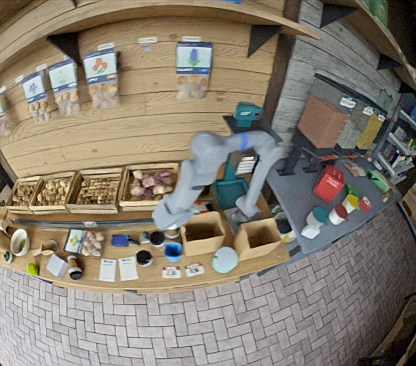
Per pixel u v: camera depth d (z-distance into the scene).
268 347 0.848
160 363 0.727
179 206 0.472
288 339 0.877
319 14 0.454
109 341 0.784
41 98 0.470
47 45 0.372
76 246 0.633
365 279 1.151
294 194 0.996
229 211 0.867
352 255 1.426
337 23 0.471
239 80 0.741
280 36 0.593
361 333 0.648
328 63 0.679
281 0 0.429
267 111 0.920
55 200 0.776
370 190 1.078
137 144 0.901
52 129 0.681
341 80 0.762
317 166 1.229
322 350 0.688
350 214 0.889
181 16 0.481
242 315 1.094
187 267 0.660
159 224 0.508
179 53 0.527
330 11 0.389
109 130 0.797
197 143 0.369
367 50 0.559
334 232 0.795
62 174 0.863
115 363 0.631
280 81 0.785
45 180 0.842
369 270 1.222
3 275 0.733
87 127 0.747
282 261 0.691
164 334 0.938
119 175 0.972
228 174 0.970
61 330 0.684
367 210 0.879
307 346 0.775
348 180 1.144
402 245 1.334
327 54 0.636
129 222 0.753
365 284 1.104
